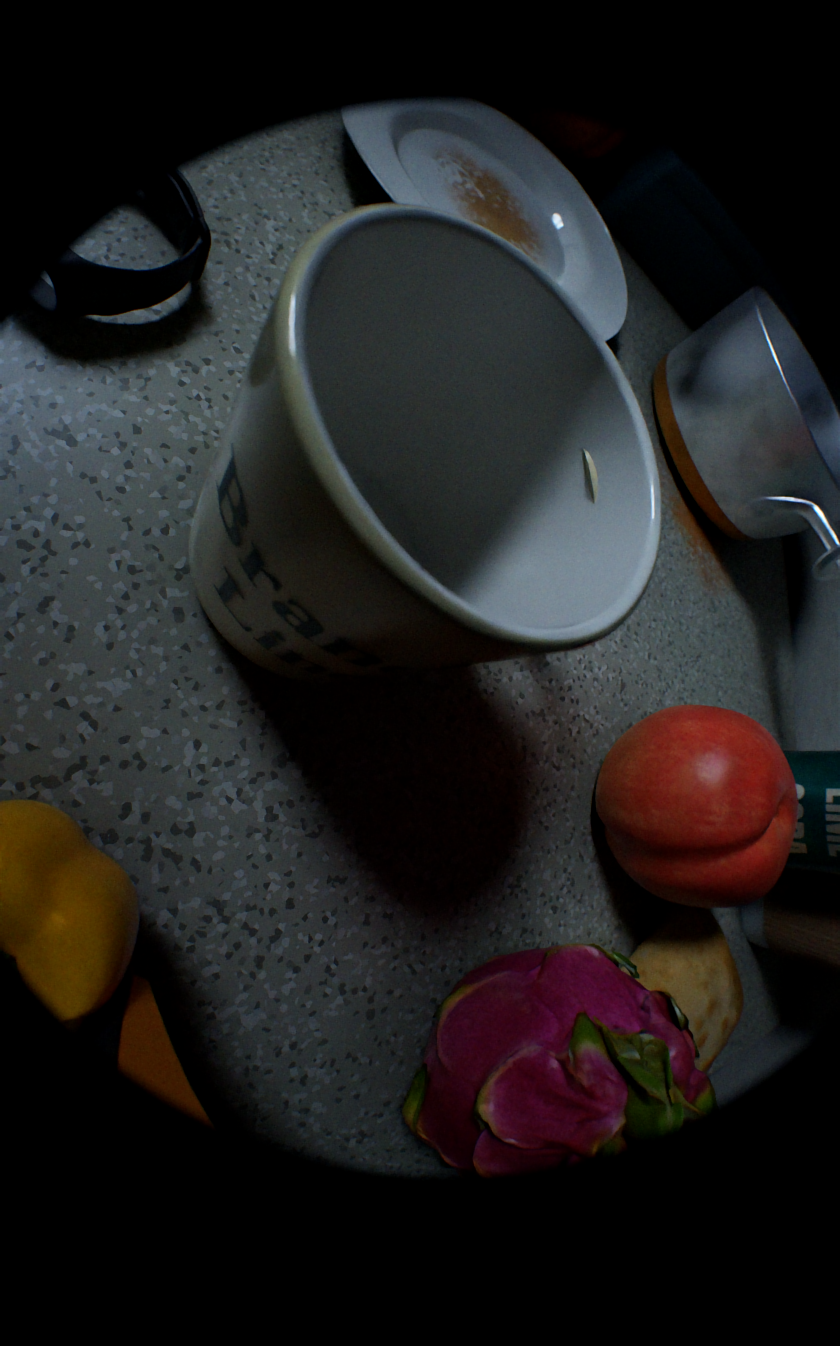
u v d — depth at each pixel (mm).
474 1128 91
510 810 184
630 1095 78
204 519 100
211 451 138
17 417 107
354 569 62
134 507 123
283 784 136
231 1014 116
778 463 256
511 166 255
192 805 121
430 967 153
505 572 130
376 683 159
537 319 97
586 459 110
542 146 262
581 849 204
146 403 128
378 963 143
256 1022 119
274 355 54
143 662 120
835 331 433
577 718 215
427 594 60
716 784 158
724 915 271
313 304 74
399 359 111
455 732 174
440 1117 100
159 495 127
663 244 328
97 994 58
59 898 60
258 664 131
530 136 256
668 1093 72
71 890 63
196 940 115
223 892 122
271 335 55
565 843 199
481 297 94
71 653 110
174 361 134
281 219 163
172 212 127
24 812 69
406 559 58
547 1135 77
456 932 161
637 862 179
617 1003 98
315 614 80
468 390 119
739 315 252
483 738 181
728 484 283
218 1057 112
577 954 115
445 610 61
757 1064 324
